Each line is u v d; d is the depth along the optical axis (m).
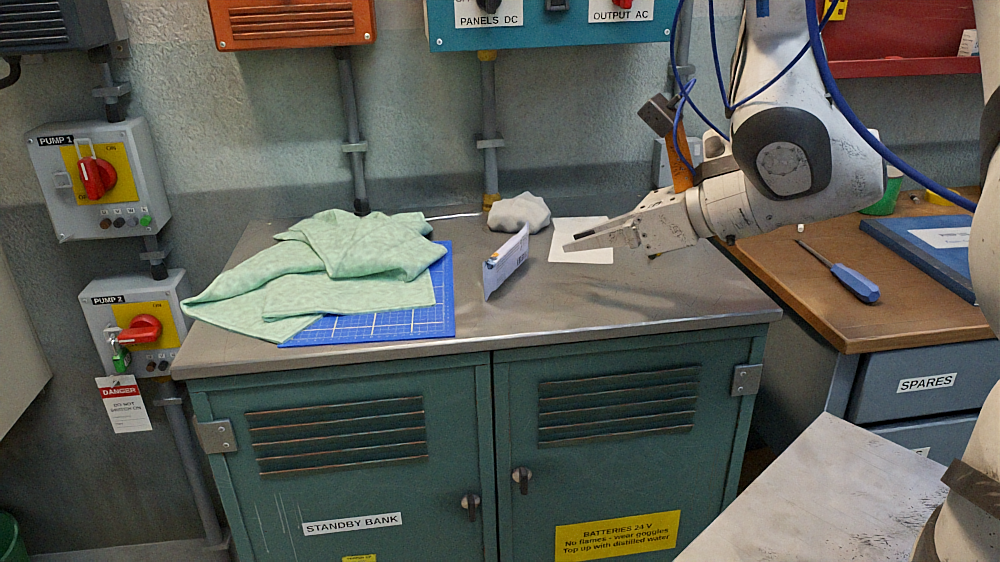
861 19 1.168
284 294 0.875
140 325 1.149
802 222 0.689
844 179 0.634
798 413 0.999
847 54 1.194
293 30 0.965
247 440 0.838
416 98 1.141
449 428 0.872
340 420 0.834
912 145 1.312
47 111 1.067
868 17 1.168
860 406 0.906
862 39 1.185
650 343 0.849
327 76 1.104
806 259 1.067
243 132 1.126
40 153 1.015
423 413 0.846
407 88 1.131
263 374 0.792
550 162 1.226
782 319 1.023
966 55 1.174
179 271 1.202
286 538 0.922
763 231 0.714
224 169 1.150
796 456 0.574
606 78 1.169
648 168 1.258
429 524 0.947
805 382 0.973
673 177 0.754
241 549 0.915
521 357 0.831
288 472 0.861
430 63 1.117
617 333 0.825
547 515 0.971
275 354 0.783
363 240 0.946
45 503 1.421
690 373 0.882
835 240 1.132
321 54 1.087
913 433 0.947
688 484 0.982
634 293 0.895
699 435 0.940
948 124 1.302
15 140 1.080
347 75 1.088
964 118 1.301
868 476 0.549
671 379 0.886
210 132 1.119
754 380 0.898
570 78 1.161
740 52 0.675
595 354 0.850
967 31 1.165
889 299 0.938
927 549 0.317
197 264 1.222
